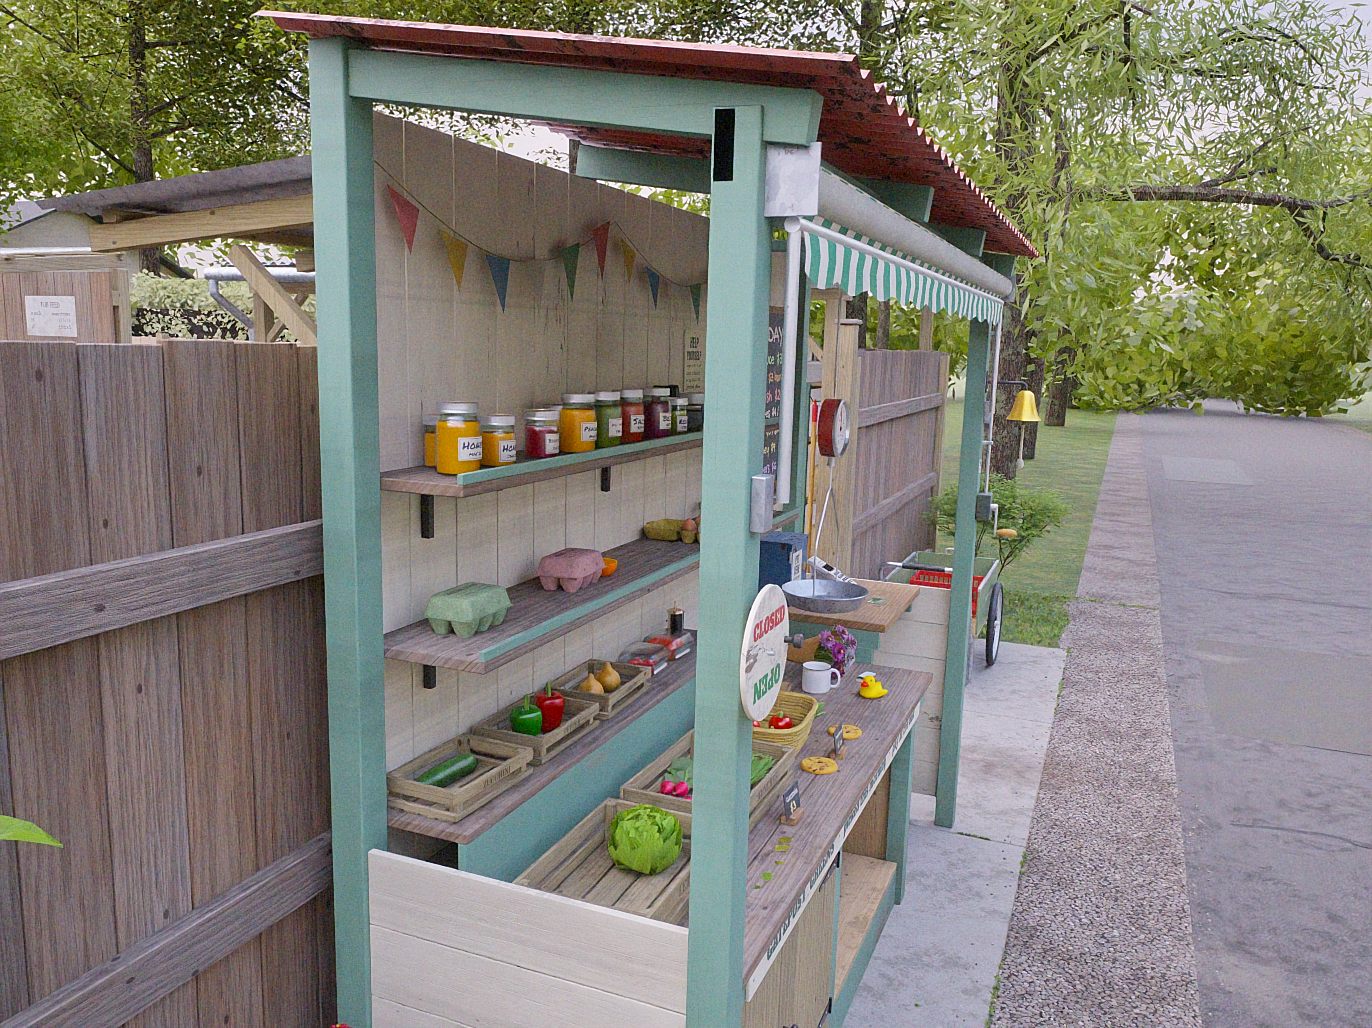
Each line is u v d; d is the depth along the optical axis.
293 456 1.839
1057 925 3.440
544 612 2.121
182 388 1.610
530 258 2.295
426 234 1.954
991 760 4.804
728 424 1.479
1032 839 4.040
